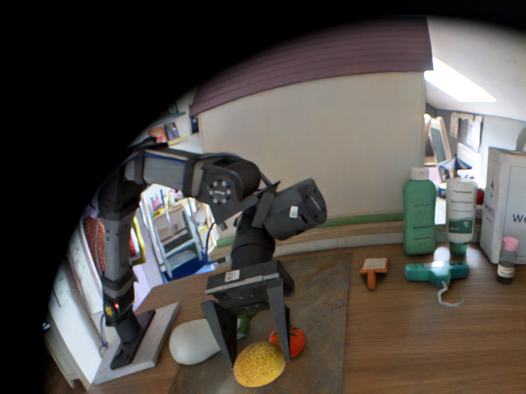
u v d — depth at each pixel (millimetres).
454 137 2447
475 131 1804
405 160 693
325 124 591
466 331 572
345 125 601
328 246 821
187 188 304
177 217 1718
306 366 514
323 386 486
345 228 790
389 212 799
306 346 545
